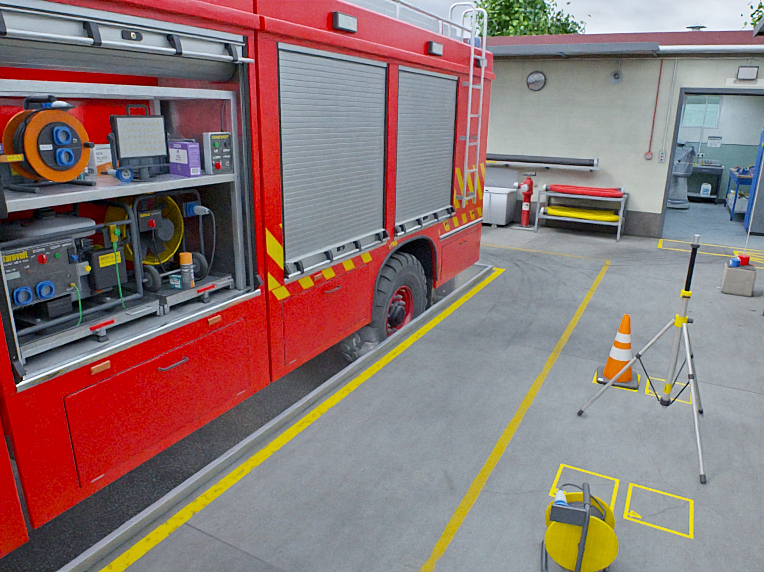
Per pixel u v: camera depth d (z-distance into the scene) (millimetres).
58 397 2169
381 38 3928
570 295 5970
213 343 2906
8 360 1970
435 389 3853
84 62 2155
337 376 3883
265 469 2941
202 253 3147
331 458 3051
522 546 2437
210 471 2836
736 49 7655
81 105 2769
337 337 4050
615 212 9079
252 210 3034
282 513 2616
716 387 3940
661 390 3887
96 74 2812
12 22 1810
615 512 2657
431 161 5093
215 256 3288
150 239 2968
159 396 2632
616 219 8645
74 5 1978
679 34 8018
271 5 2885
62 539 3057
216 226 3222
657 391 3872
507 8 24406
